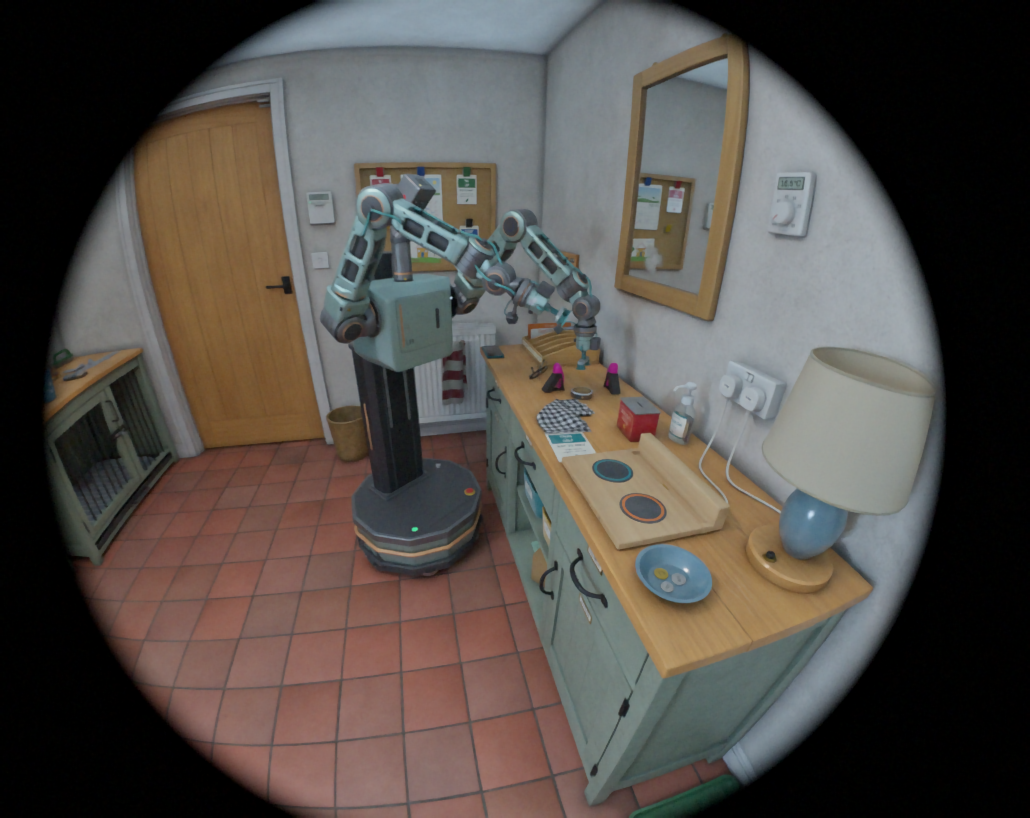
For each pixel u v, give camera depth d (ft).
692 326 3.498
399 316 3.909
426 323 4.204
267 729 3.377
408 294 3.935
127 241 5.767
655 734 2.309
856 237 1.918
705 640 1.732
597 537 2.370
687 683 1.997
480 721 3.607
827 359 1.901
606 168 4.648
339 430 7.348
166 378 6.964
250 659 4.047
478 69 5.862
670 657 1.667
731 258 2.933
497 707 3.732
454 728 3.538
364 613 4.709
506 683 3.963
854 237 1.931
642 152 3.813
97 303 6.095
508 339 8.127
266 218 6.423
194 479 7.079
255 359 7.471
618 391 4.294
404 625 4.580
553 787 3.051
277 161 5.846
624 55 3.836
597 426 3.646
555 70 5.683
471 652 4.286
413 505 5.314
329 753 3.249
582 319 3.830
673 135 3.303
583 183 5.318
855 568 2.086
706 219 3.089
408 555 4.863
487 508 6.520
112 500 5.566
